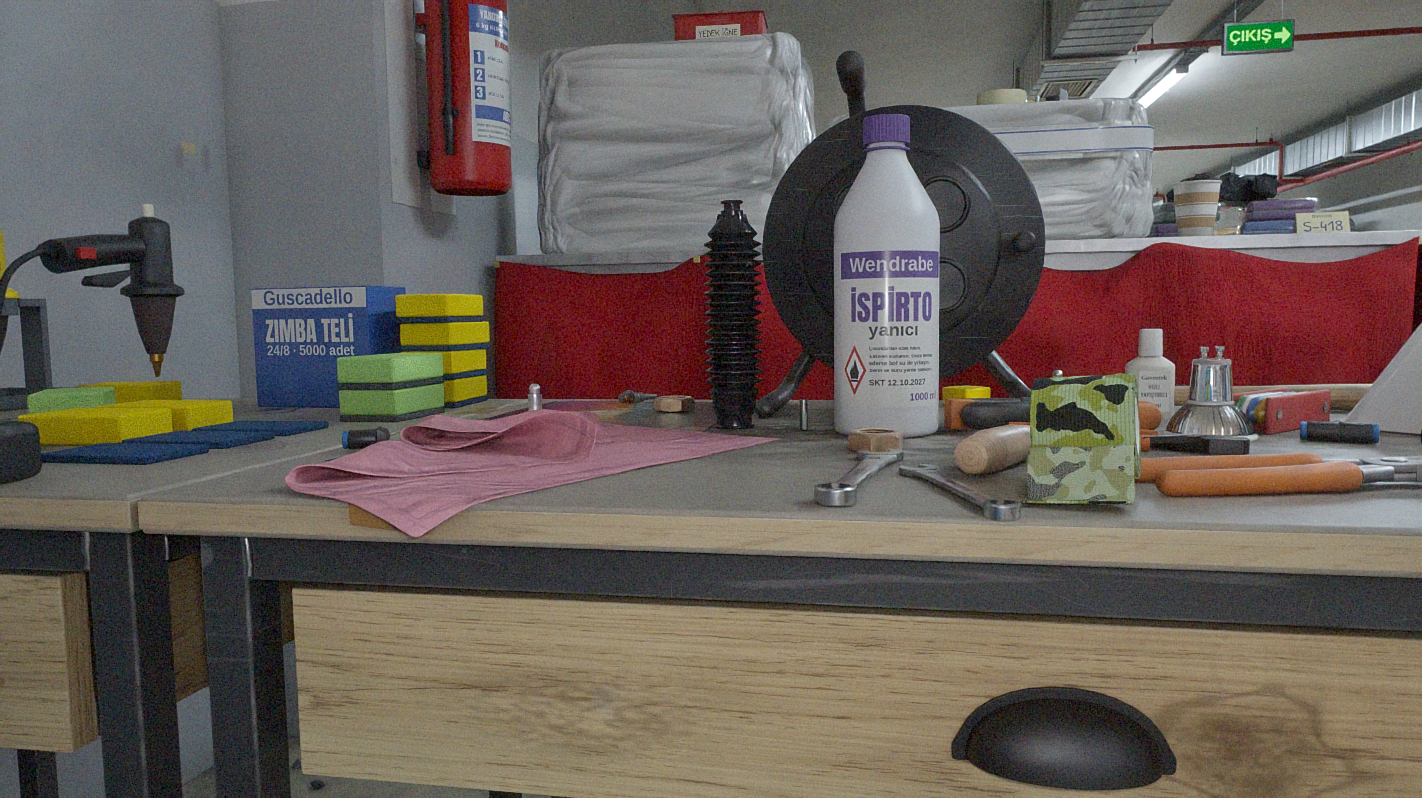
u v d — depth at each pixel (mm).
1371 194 10819
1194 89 8382
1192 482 484
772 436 750
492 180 1849
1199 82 8122
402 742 544
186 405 826
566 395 2104
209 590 555
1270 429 714
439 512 487
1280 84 8240
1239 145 10242
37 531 578
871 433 656
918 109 818
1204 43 6253
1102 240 1919
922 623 481
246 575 548
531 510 491
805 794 501
